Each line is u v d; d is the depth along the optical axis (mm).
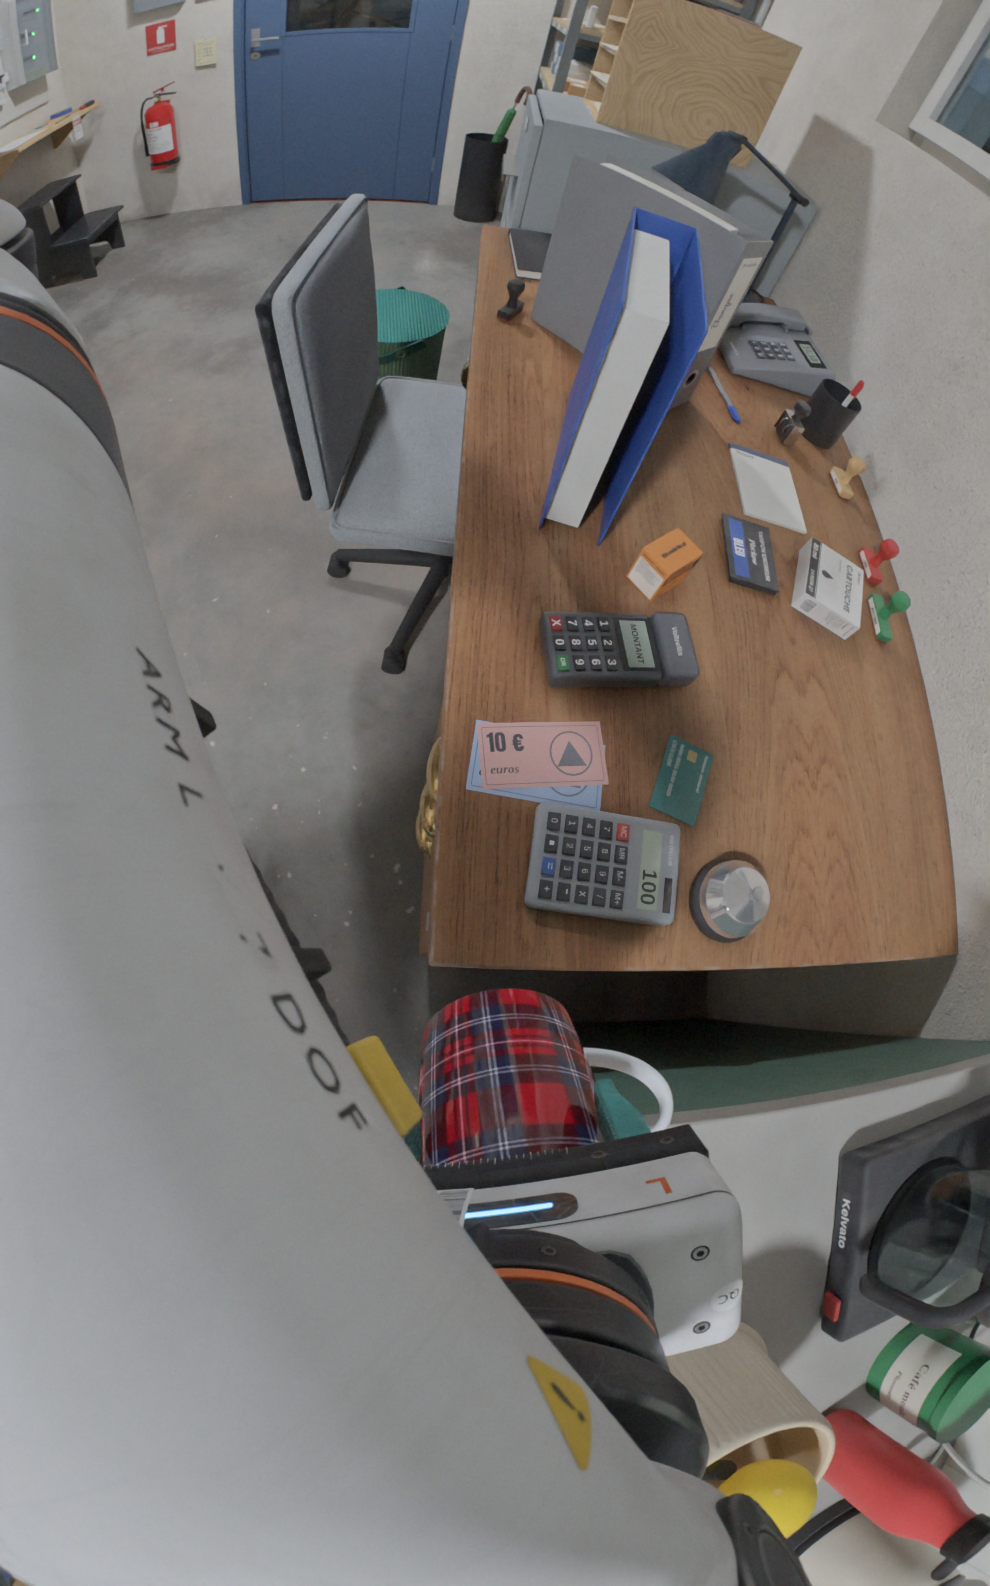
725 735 644
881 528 796
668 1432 57
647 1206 115
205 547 1430
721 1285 105
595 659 611
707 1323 104
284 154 1722
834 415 748
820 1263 364
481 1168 150
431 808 851
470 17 999
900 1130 400
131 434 1502
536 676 629
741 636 682
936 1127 374
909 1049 594
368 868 1293
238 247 1843
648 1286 105
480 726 606
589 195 544
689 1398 64
